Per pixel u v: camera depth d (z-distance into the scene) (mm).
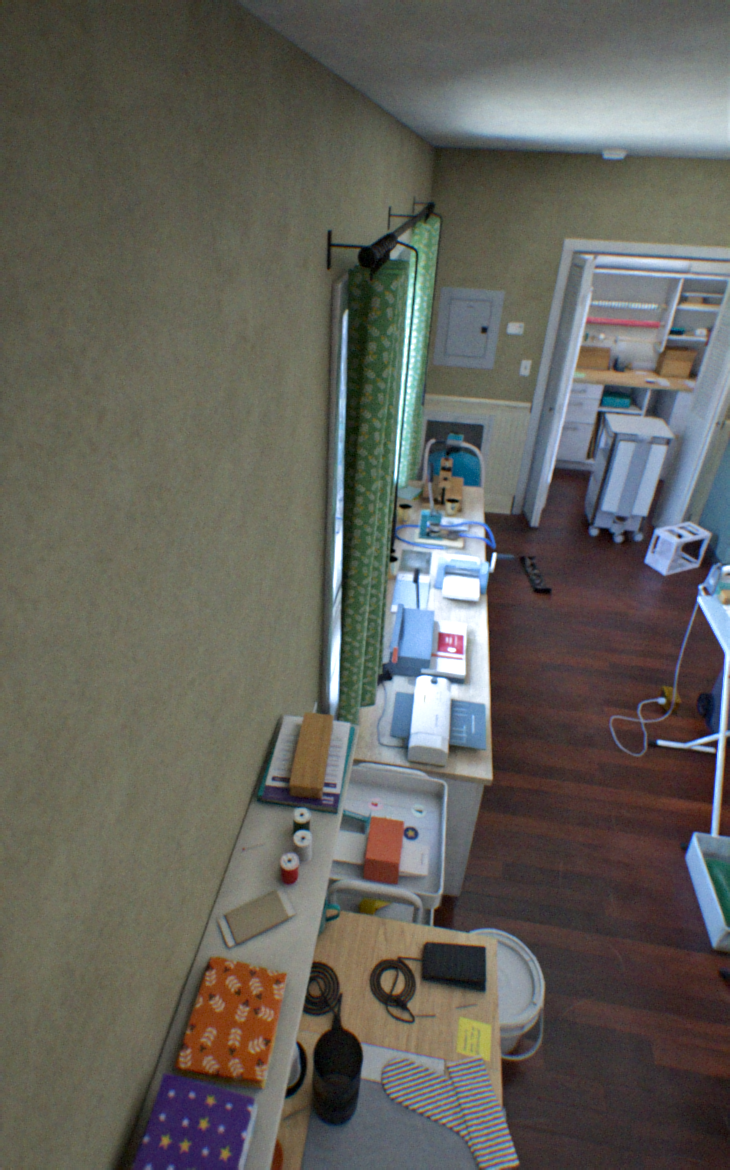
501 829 2904
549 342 4865
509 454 5371
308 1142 1351
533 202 4440
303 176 1051
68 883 558
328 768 1259
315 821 1176
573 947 2471
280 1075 846
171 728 758
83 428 495
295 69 935
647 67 981
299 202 1046
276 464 1102
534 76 1119
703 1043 2212
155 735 712
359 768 2148
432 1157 1338
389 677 2559
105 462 534
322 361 1392
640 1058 2167
